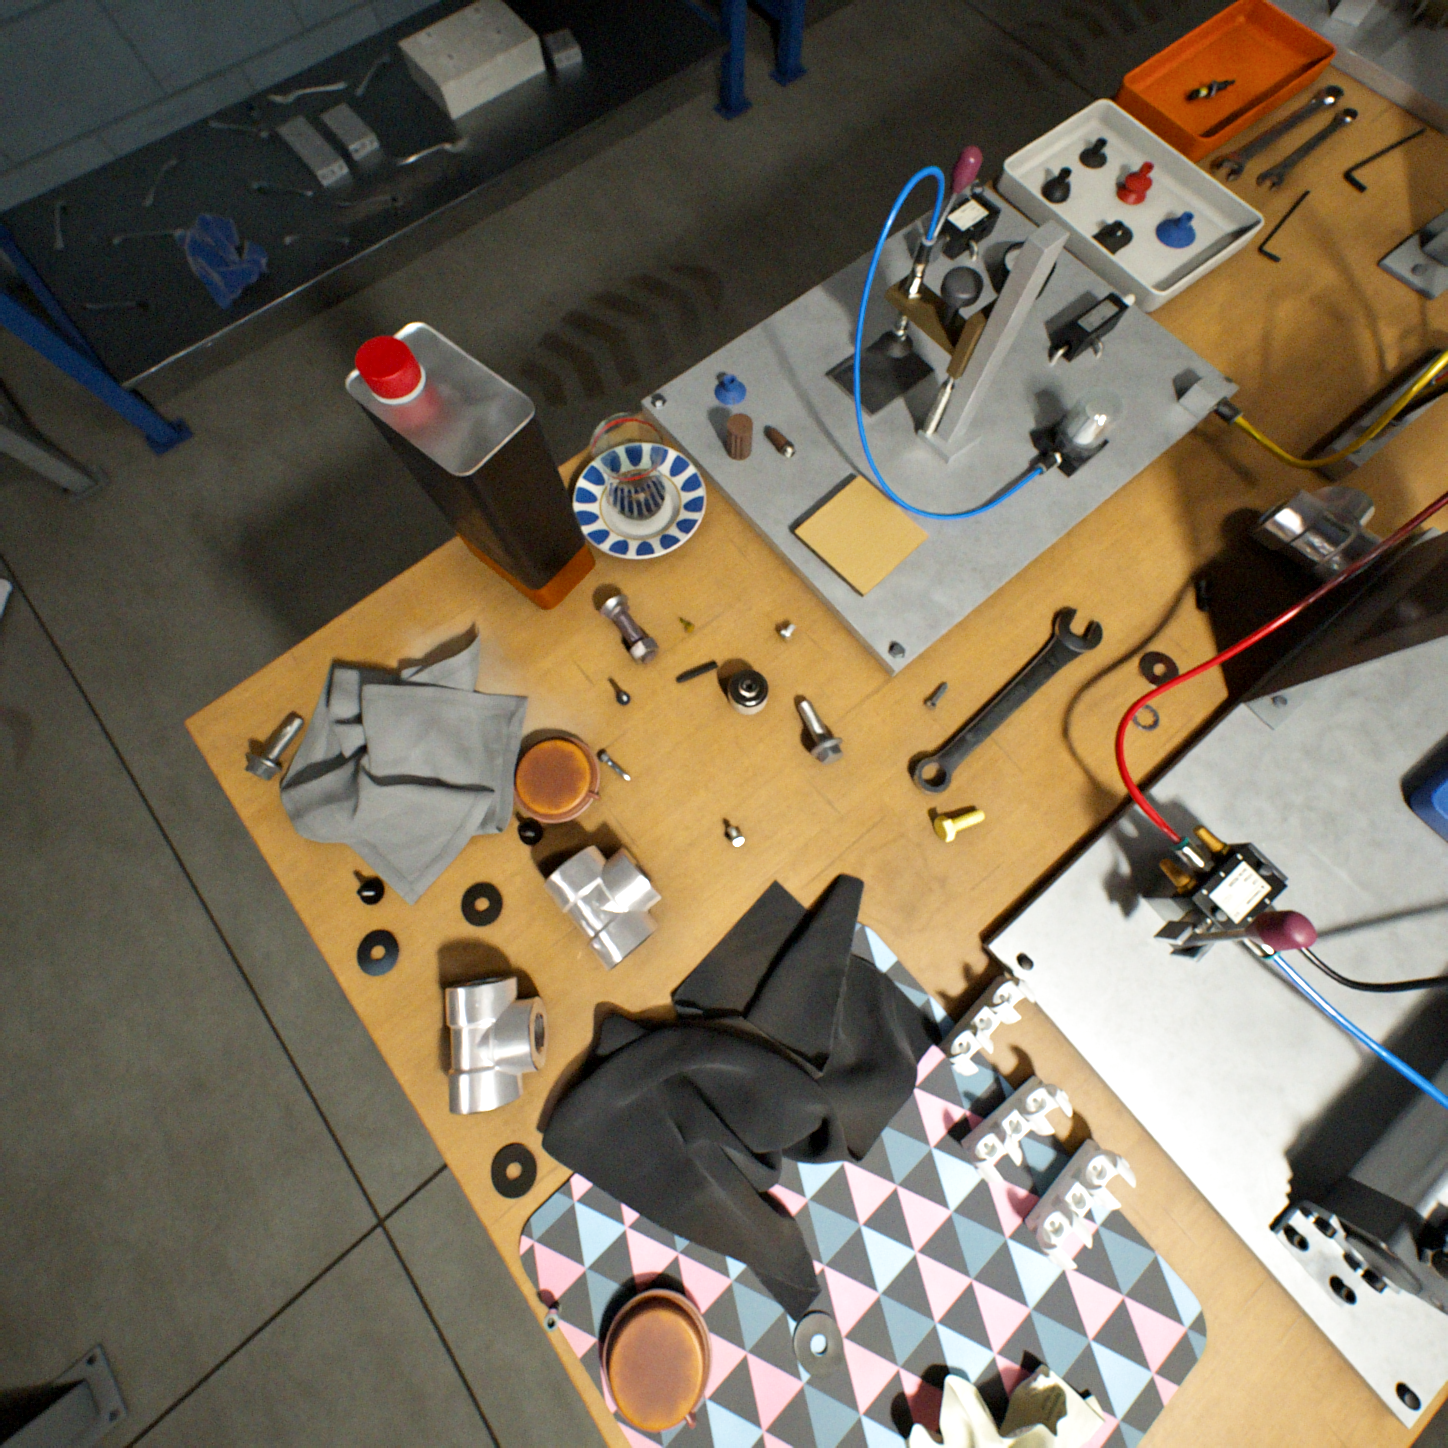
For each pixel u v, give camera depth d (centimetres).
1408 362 61.3
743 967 47.2
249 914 132.8
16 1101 124.2
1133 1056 44.3
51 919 133.0
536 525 45.1
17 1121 123.3
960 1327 41.1
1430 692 51.2
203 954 130.7
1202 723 51.9
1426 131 69.0
